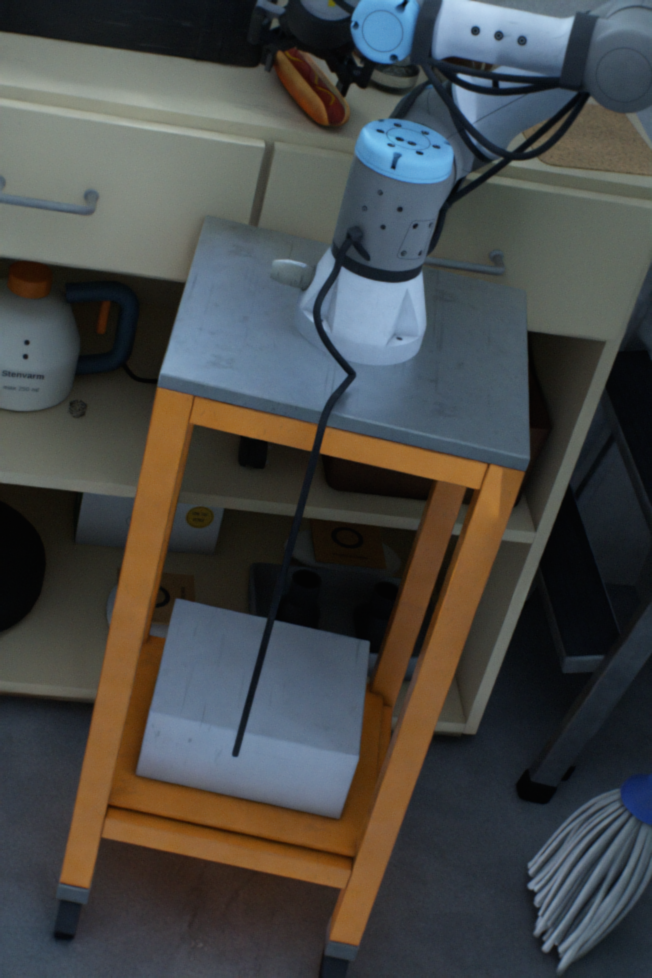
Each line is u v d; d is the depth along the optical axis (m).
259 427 1.656
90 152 1.842
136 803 1.976
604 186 1.945
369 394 1.676
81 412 2.210
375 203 1.641
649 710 2.636
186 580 2.459
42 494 2.618
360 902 2.009
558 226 1.947
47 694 2.318
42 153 1.838
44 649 2.361
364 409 1.654
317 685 2.041
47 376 2.170
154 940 2.110
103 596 2.469
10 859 2.159
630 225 1.955
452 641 1.781
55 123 1.819
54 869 2.161
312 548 2.605
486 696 2.396
